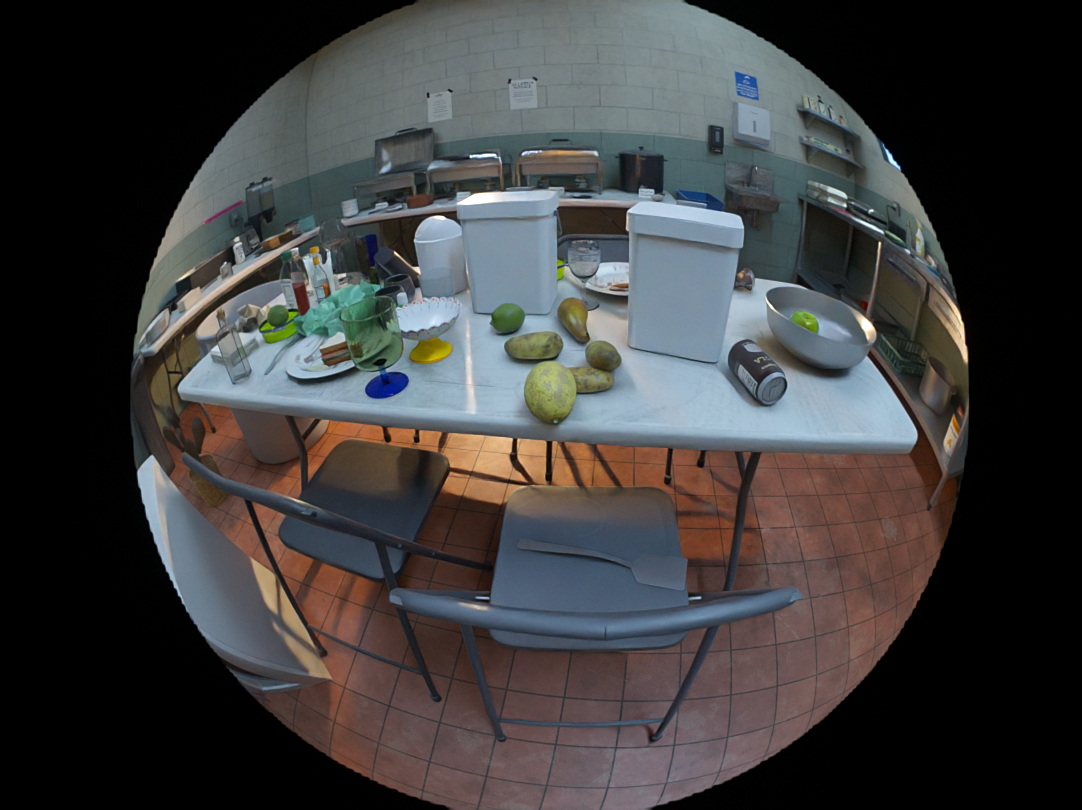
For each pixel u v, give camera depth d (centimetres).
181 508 48.3
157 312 151.3
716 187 272.5
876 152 163.2
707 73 212.1
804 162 237.7
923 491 119.8
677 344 72.3
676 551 74.1
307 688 77.3
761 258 299.1
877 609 84.5
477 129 271.5
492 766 66.5
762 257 298.4
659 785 56.4
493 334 83.8
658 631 31.0
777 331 70.4
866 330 67.8
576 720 79.2
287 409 68.7
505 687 87.9
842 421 56.9
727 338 80.2
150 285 128.2
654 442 59.7
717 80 214.1
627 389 66.5
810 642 85.5
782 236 283.0
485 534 131.0
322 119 263.1
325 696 76.9
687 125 246.2
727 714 73.6
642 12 180.4
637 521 81.1
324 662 87.3
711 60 202.2
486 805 51.6
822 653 80.5
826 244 275.4
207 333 132.0
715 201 252.6
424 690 85.4
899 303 202.6
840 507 126.1
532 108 256.7
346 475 93.3
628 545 76.4
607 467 154.3
